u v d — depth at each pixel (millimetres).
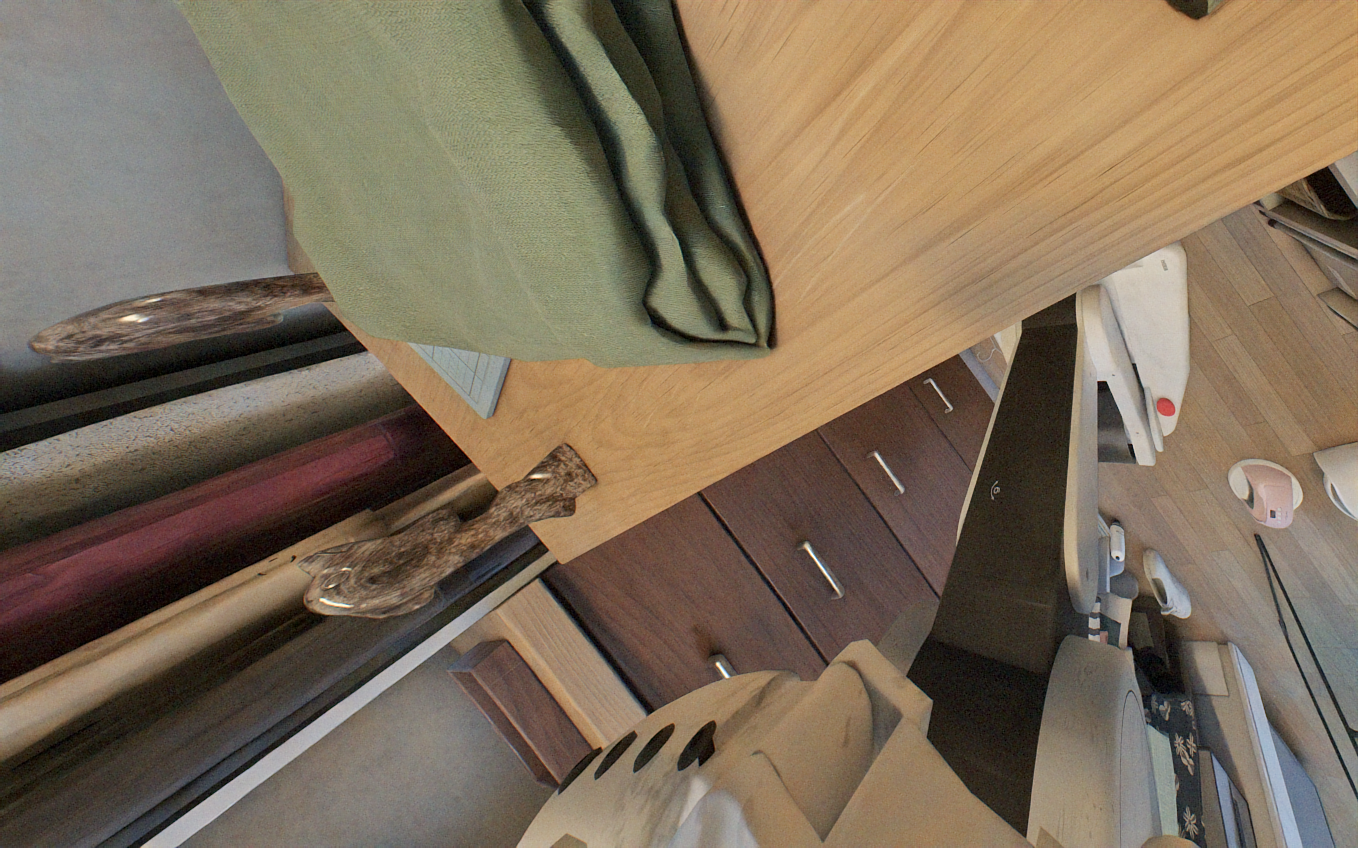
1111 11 87
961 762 187
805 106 125
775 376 177
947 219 119
